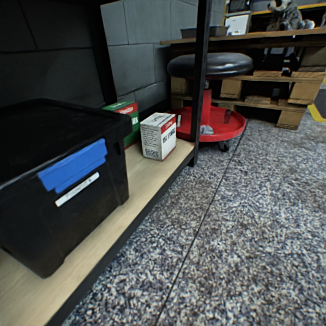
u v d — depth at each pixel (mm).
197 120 585
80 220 325
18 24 477
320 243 418
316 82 769
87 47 665
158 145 544
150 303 340
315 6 1045
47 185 216
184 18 1197
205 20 434
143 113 1068
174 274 381
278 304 328
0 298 279
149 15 899
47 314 259
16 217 218
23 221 227
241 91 1052
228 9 3857
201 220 492
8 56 477
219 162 718
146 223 493
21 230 229
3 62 471
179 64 614
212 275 375
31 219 236
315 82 771
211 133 716
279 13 928
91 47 679
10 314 261
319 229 448
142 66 956
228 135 681
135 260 410
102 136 274
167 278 375
